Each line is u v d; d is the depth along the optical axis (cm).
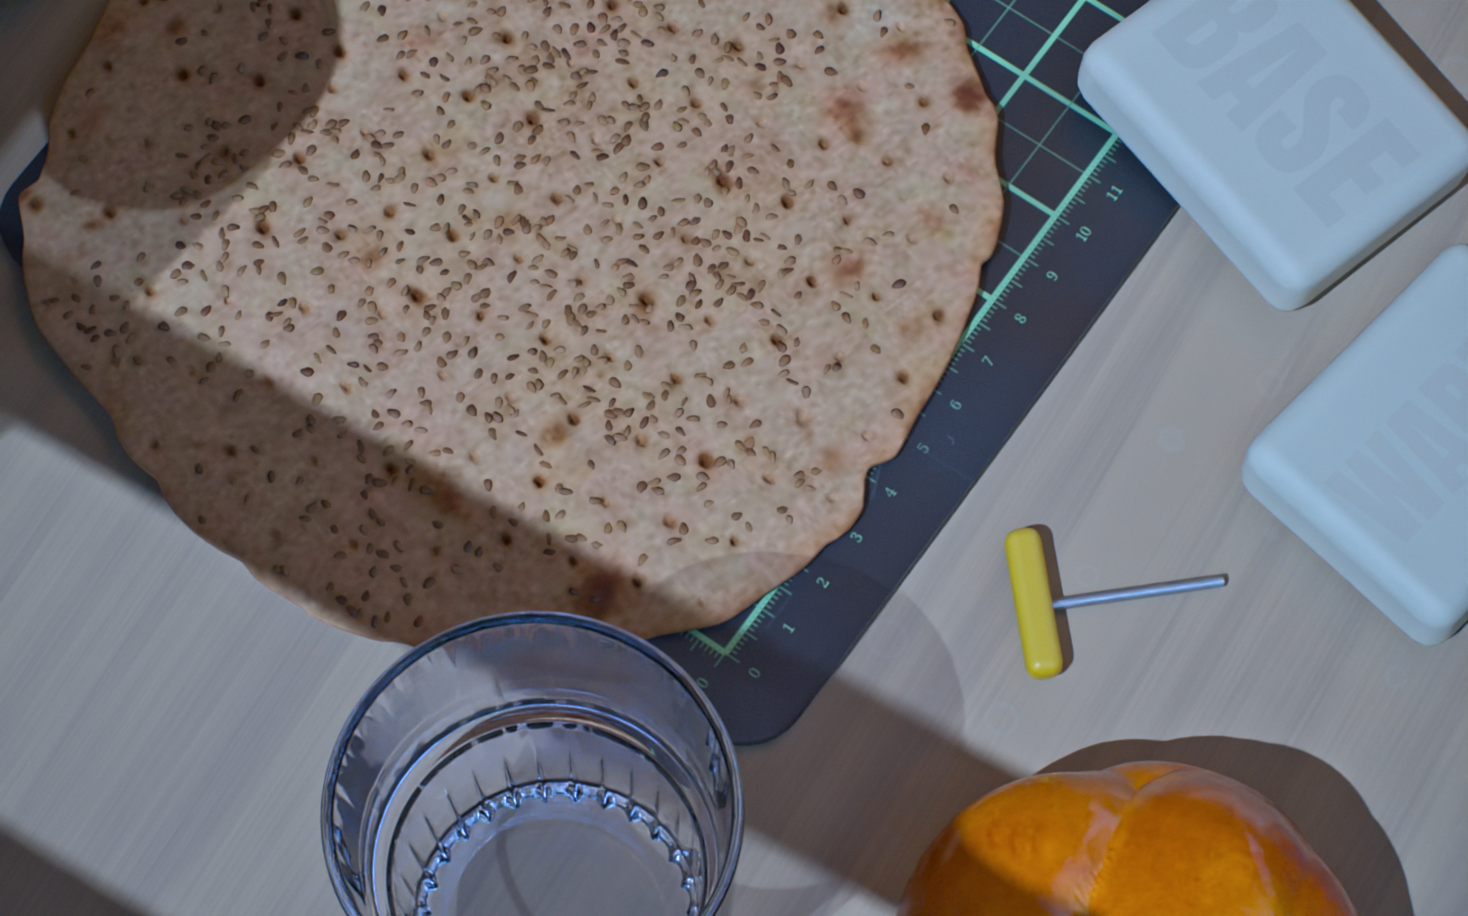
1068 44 85.6
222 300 83.4
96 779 80.1
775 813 79.7
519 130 84.7
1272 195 81.9
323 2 85.9
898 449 81.9
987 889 73.9
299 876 79.3
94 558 81.9
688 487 81.6
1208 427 82.6
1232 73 82.8
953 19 85.5
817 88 84.9
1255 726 80.2
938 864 74.8
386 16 85.8
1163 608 81.1
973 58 85.5
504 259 83.6
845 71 85.0
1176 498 82.0
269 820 79.8
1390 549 79.2
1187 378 83.0
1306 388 80.8
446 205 84.0
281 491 81.6
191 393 82.5
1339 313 83.5
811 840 79.4
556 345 82.8
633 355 82.7
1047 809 74.6
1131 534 81.8
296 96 85.1
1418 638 80.0
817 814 79.6
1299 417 80.3
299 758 80.3
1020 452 82.5
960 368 82.8
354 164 84.4
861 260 83.4
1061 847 74.1
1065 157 84.6
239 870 79.4
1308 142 82.3
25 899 79.2
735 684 80.3
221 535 81.3
